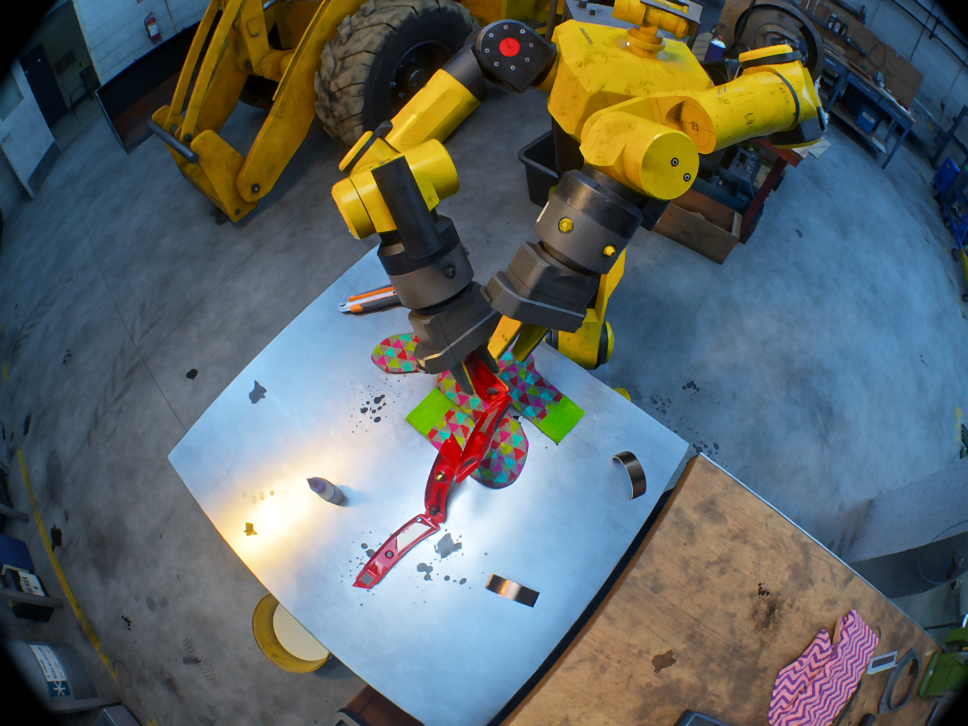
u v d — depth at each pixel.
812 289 2.026
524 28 0.495
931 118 3.445
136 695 0.891
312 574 0.537
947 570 0.735
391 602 0.530
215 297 1.795
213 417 0.631
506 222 2.056
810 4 2.550
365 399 0.664
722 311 1.895
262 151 1.696
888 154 2.944
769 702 0.443
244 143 2.379
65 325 1.679
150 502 1.334
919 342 1.949
